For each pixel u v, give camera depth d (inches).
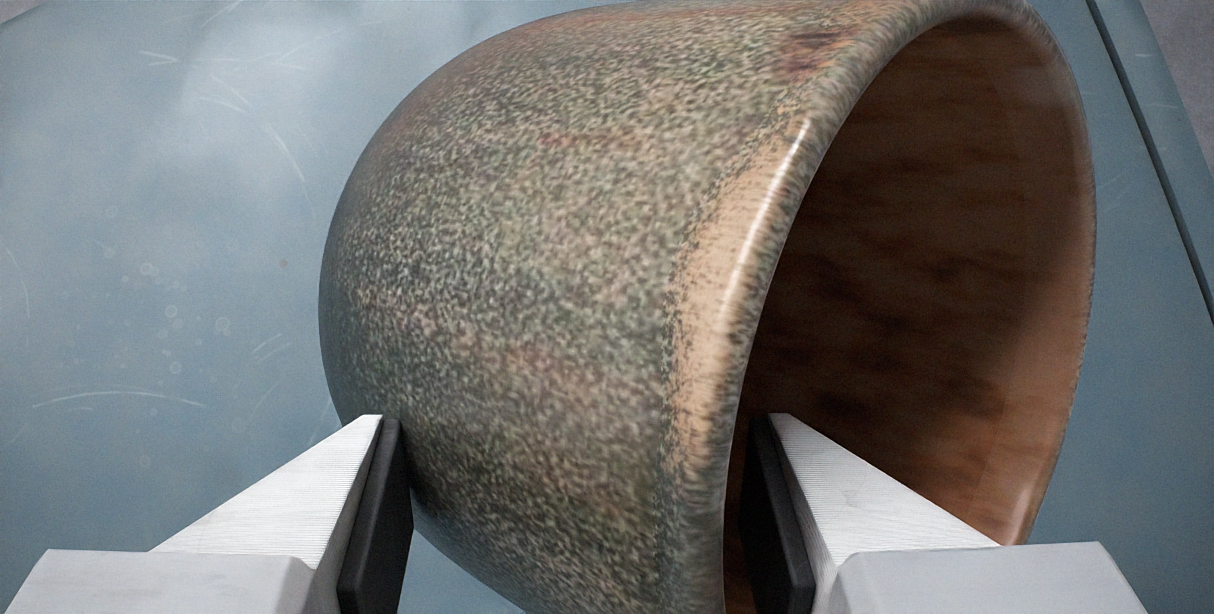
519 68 3.99
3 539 12.89
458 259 3.64
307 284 12.79
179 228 12.85
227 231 12.83
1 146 12.95
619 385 3.00
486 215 3.59
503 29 12.75
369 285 4.08
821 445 3.77
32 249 12.92
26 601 2.51
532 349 3.29
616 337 3.02
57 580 2.59
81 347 12.88
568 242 3.25
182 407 12.83
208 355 12.82
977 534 3.13
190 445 12.82
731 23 3.47
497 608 12.67
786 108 2.89
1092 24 12.56
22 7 53.27
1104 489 12.45
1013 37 3.83
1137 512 12.43
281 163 12.82
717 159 2.95
